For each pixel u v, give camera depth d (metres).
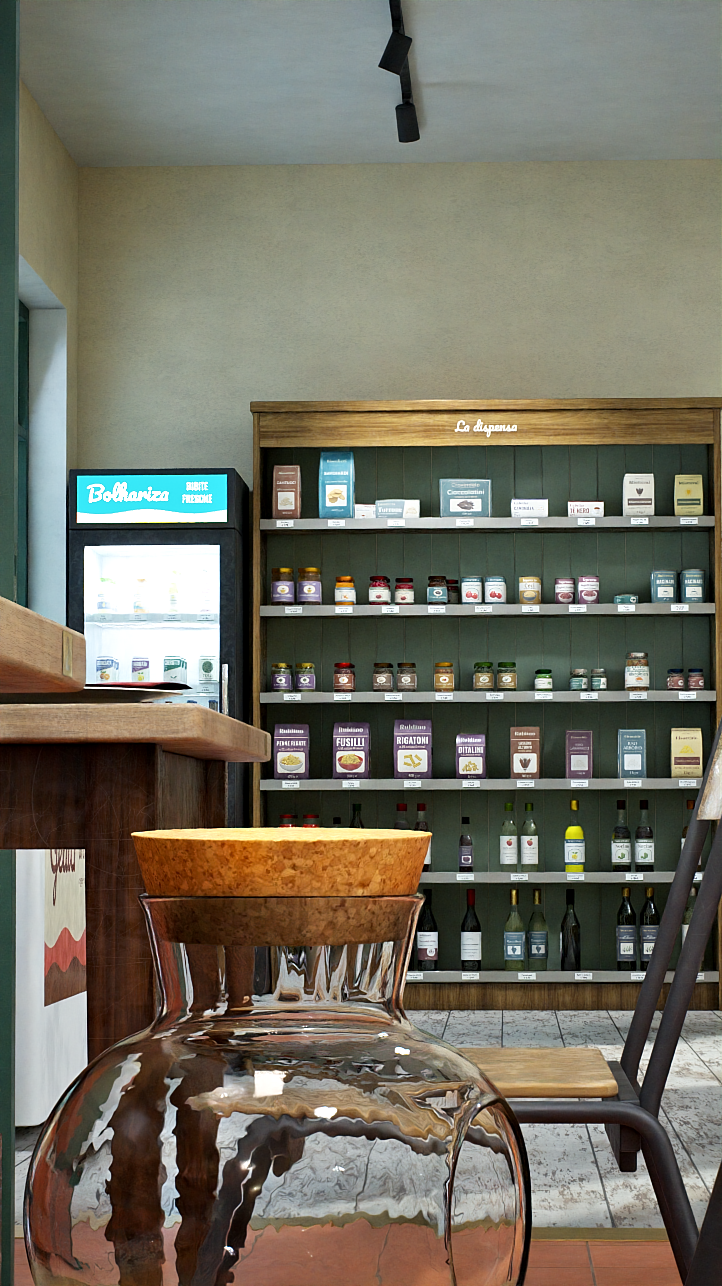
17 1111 6.398
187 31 9.912
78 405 11.875
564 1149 6.403
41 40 10.021
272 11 9.673
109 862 2.328
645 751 11.371
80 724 2.296
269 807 11.728
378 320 11.838
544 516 11.438
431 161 11.846
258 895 1.045
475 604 11.407
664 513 11.721
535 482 11.751
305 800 11.722
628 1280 4.537
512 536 11.744
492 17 9.750
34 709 2.298
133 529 11.211
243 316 11.865
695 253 11.793
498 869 11.671
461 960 11.657
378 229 11.859
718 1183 1.277
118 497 11.194
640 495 11.420
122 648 11.735
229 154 11.715
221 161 11.837
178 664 11.258
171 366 11.867
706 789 2.782
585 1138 6.630
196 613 11.228
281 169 11.892
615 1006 11.335
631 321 11.789
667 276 11.793
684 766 11.358
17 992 6.413
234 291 11.872
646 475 11.442
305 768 11.426
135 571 11.750
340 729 11.450
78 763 2.349
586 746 11.463
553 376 11.792
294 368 11.843
